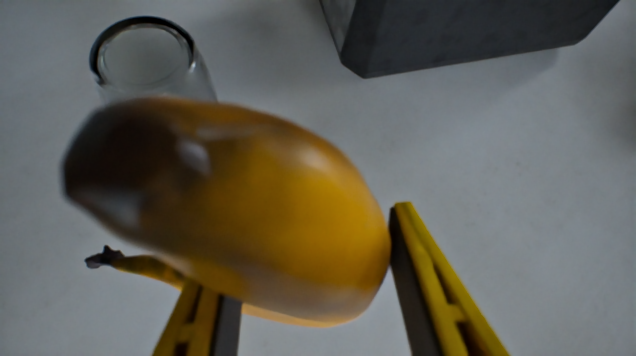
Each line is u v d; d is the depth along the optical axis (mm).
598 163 406
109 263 166
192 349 65
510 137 405
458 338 64
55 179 335
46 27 390
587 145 413
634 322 347
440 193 372
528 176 391
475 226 364
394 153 383
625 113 435
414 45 366
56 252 314
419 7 326
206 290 75
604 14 406
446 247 353
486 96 422
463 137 399
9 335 289
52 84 368
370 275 67
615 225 381
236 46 408
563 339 335
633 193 397
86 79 374
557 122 420
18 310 295
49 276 307
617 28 484
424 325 70
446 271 76
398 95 409
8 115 352
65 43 386
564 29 409
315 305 56
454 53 394
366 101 401
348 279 58
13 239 314
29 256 310
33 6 397
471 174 384
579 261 363
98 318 300
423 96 412
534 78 439
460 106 413
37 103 359
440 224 361
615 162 409
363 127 390
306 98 394
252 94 389
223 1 428
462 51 394
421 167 380
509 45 408
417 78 420
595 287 355
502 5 351
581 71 451
